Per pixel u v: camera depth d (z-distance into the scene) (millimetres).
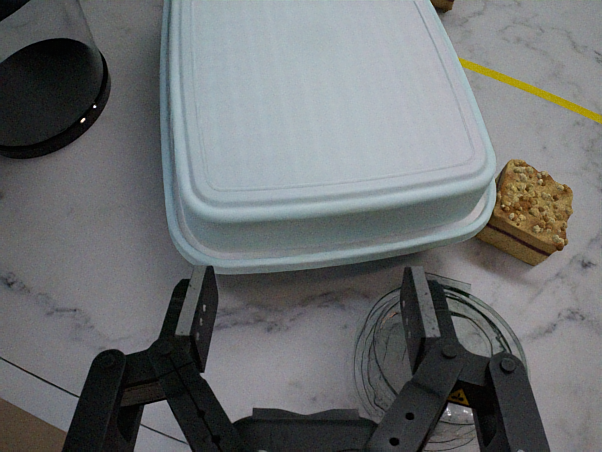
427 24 367
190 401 124
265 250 327
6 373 338
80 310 363
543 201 383
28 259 377
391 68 343
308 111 320
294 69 336
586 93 507
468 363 145
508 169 395
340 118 320
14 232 386
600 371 369
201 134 305
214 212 287
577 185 449
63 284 370
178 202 338
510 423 122
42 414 328
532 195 384
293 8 365
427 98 334
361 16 366
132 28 497
